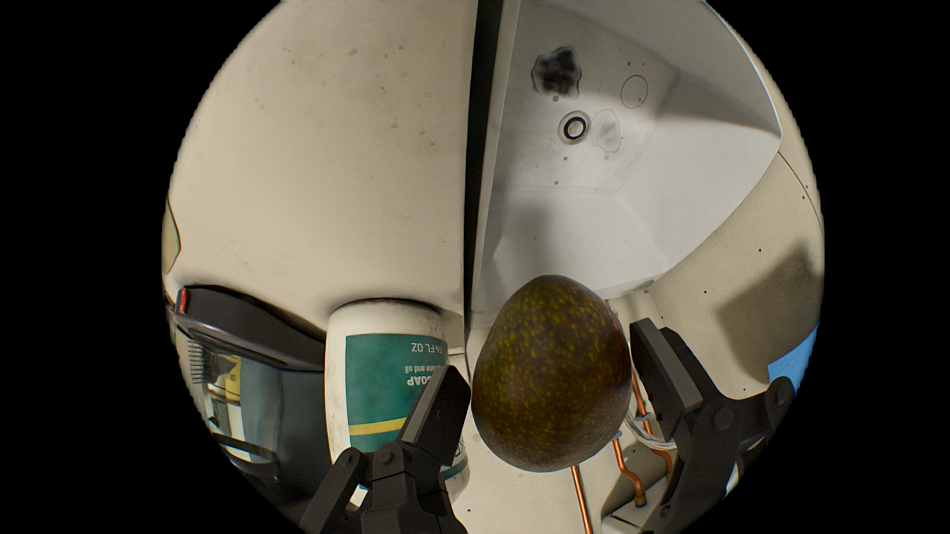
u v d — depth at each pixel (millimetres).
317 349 182
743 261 273
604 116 396
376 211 83
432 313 168
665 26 112
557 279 67
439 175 77
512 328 61
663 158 424
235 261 73
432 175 76
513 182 528
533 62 287
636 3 93
